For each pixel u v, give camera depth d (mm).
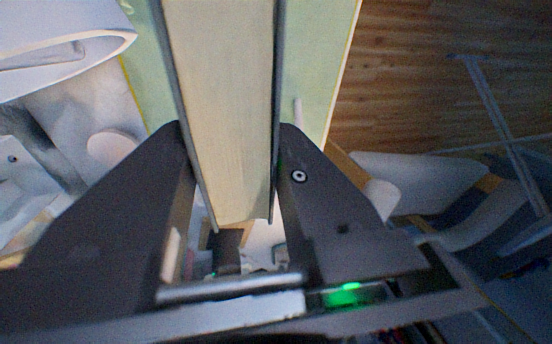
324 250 51
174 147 80
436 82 1247
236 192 104
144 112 261
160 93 251
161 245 52
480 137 1758
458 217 2205
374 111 1272
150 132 279
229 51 62
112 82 232
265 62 66
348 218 67
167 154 77
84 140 265
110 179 65
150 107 259
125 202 60
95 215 56
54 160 268
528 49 1262
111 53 199
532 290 1990
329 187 76
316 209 67
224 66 64
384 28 960
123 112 255
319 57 272
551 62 1386
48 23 96
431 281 63
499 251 1079
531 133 1932
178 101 64
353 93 1148
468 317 1509
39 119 237
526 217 1681
